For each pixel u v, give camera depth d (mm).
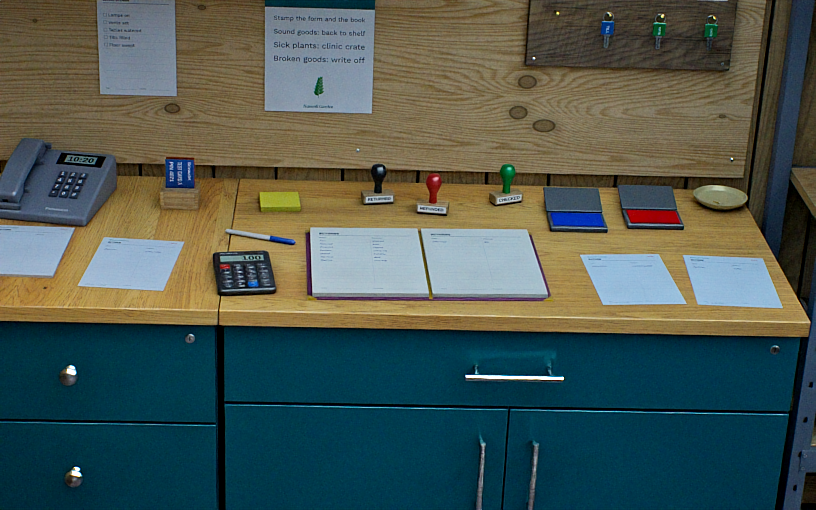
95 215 3208
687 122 3378
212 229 3170
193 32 3266
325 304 2899
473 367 2941
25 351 2905
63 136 3346
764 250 3182
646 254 3142
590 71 3327
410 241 3127
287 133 3359
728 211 3350
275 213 3251
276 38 3273
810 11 3267
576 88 3340
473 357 2940
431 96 3337
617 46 3291
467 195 3372
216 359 2947
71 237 3111
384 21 3270
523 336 2926
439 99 3340
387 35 3282
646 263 3105
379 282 2961
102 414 2962
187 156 3372
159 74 3296
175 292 2918
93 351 2910
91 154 3295
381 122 3356
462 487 3049
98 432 2976
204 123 3344
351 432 2994
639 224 3246
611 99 3352
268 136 3360
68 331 2892
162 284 2943
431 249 3098
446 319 2885
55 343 2901
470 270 3021
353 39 3280
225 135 3356
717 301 2970
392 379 2952
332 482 3035
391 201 3311
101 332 2895
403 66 3309
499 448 3018
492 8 3267
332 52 3289
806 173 3390
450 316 2883
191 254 3064
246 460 3010
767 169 3451
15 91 3304
